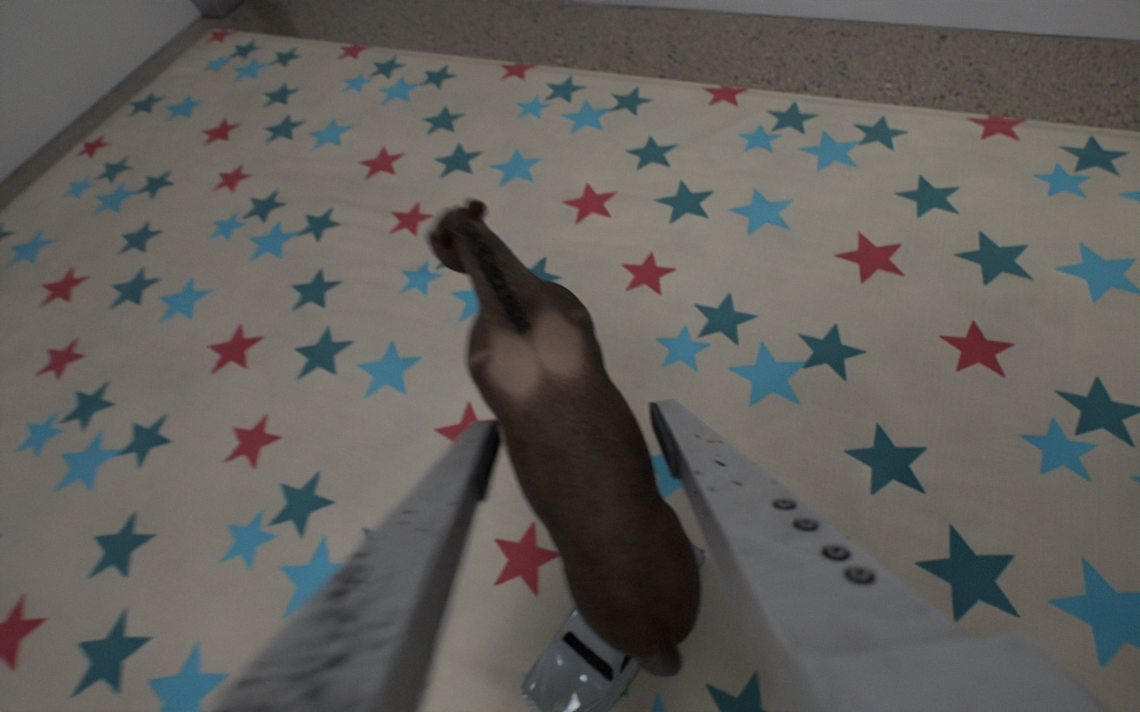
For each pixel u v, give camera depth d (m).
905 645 0.059
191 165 0.477
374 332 0.353
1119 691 0.211
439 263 0.376
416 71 0.501
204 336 0.373
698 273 0.340
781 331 0.311
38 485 0.331
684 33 0.472
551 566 0.264
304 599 0.273
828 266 0.328
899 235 0.332
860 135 0.379
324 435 0.320
